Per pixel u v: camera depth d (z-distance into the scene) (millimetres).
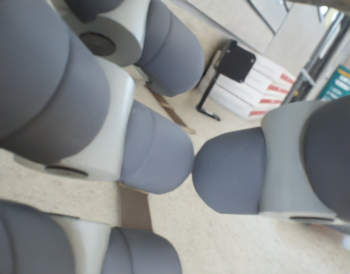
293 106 70
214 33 588
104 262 55
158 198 202
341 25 3258
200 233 191
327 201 59
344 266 246
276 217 77
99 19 61
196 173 87
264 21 812
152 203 194
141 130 64
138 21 66
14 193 143
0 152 164
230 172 78
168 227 180
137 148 63
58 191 161
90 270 50
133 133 62
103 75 52
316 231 284
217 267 169
